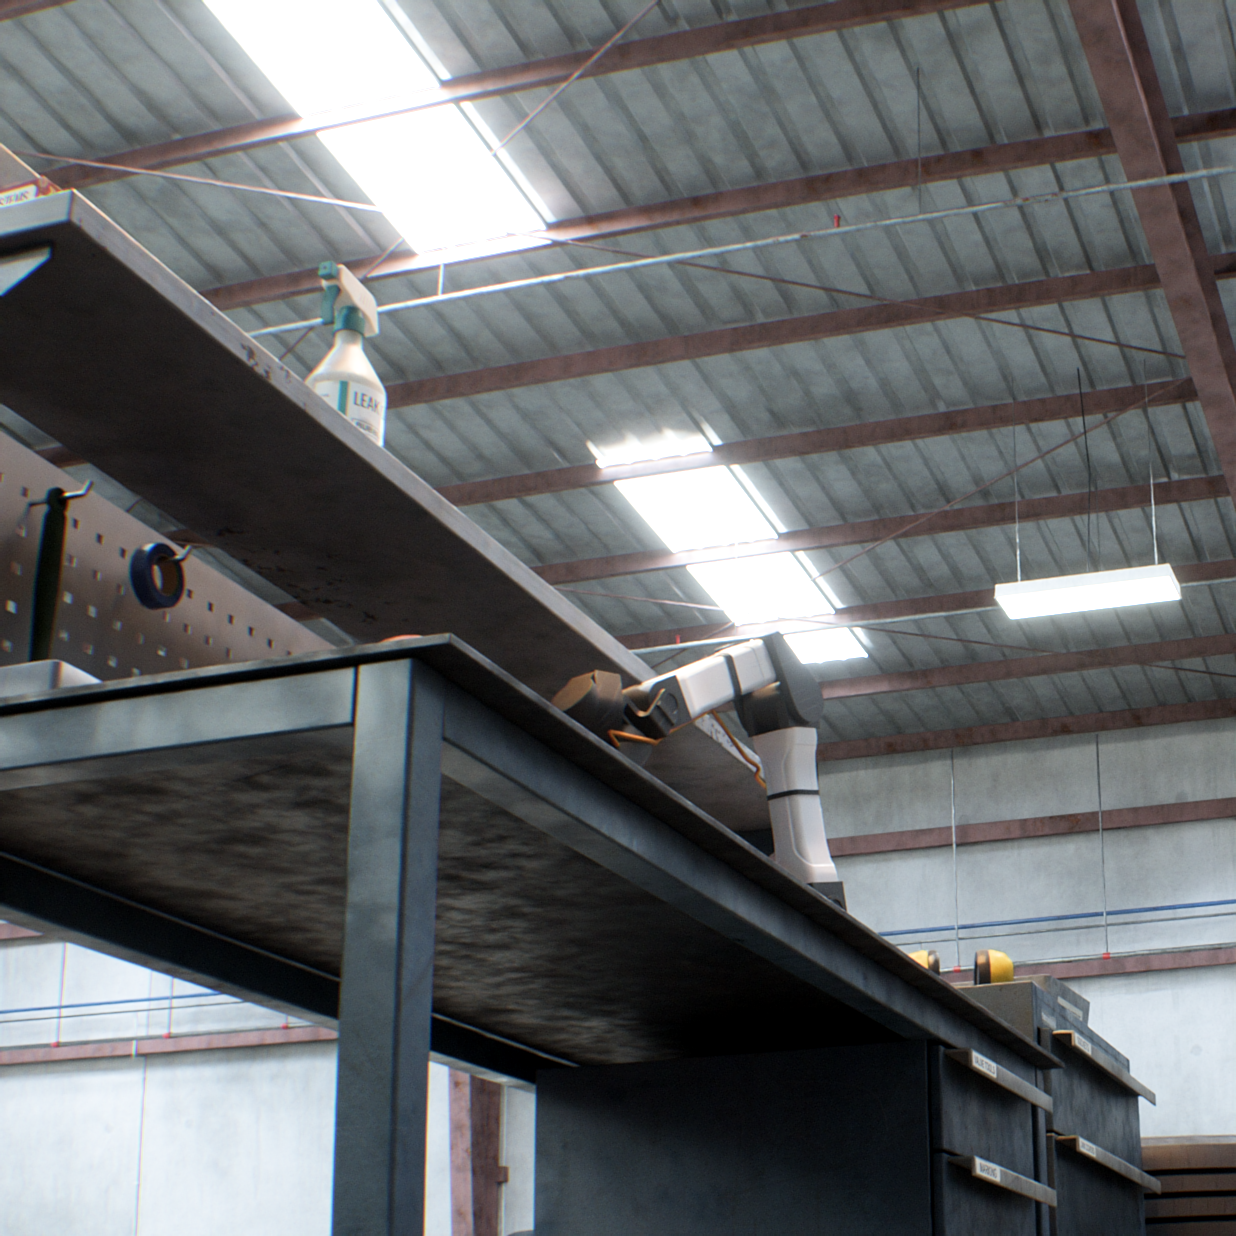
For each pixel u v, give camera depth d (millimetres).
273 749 1393
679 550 17751
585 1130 2581
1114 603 14763
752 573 18211
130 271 1604
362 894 1318
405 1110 1287
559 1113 2593
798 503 17257
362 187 12979
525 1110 22018
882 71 12302
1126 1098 3702
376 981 1300
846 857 22056
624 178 13182
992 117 12790
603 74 11904
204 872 1838
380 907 1313
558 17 11744
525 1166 21851
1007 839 21610
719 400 15684
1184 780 21549
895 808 22094
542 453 16274
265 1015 22940
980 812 21894
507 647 2431
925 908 21734
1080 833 21618
